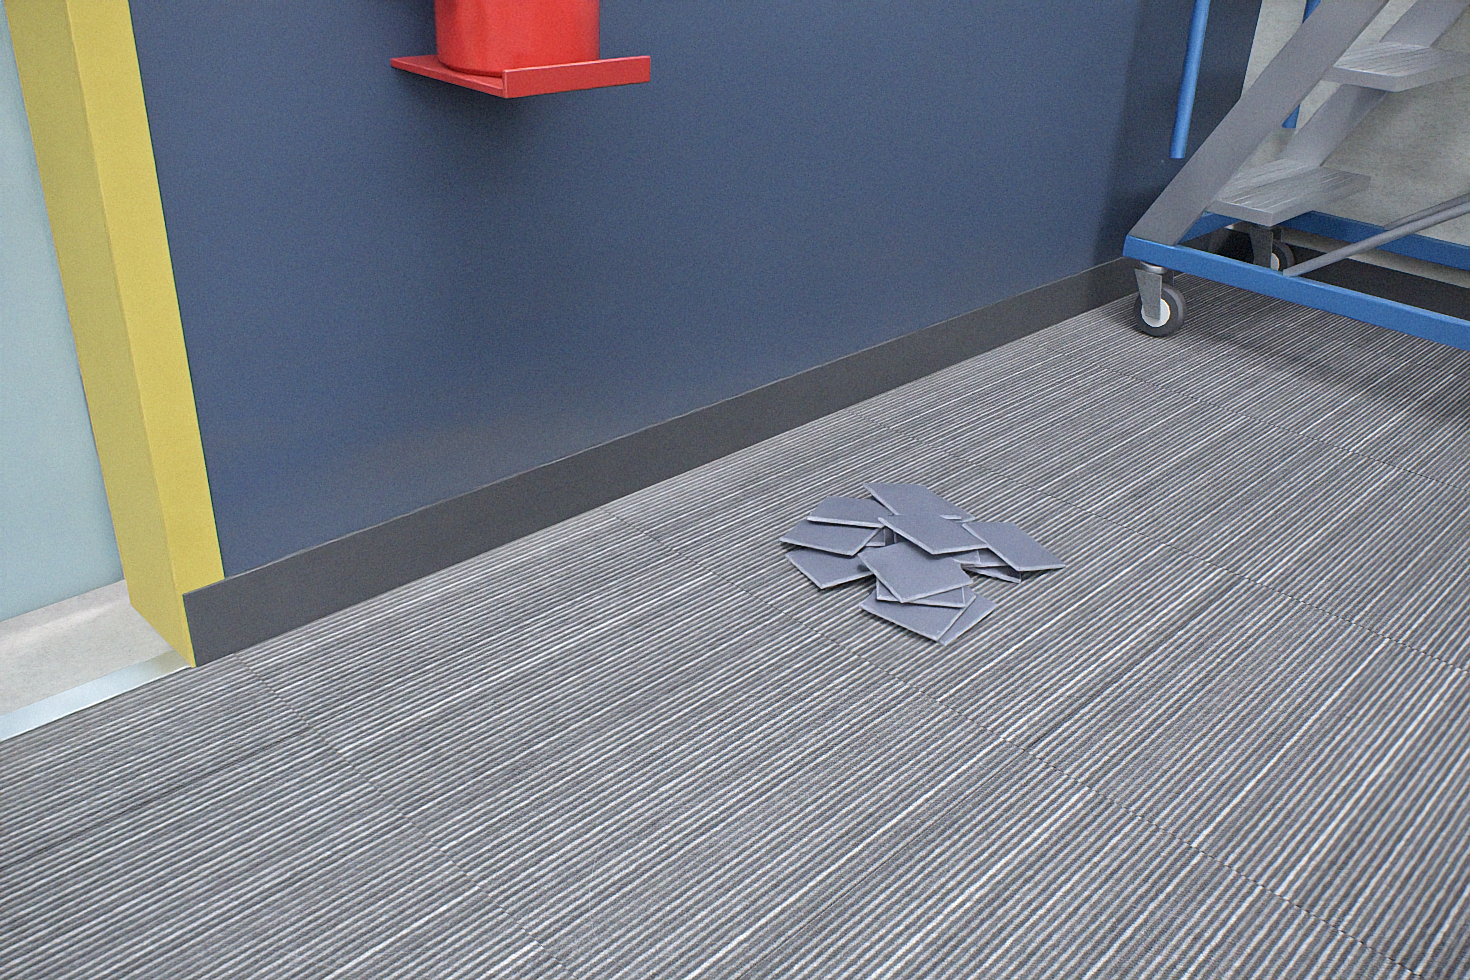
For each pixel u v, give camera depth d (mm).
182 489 1202
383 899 1020
